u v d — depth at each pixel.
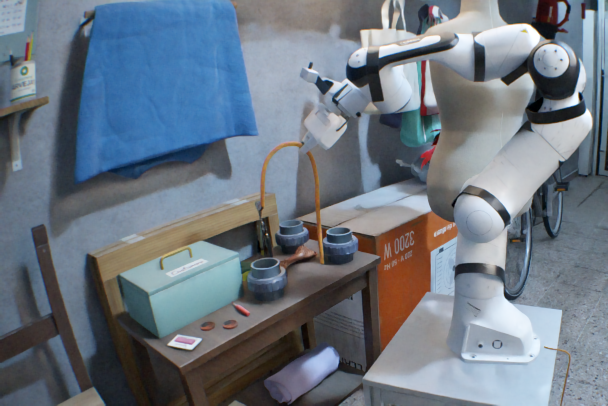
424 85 1.877
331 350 1.503
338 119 1.037
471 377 0.996
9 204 0.792
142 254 1.133
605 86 5.166
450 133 1.323
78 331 1.043
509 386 0.964
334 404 1.377
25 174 0.820
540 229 3.604
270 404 1.357
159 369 1.325
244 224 1.447
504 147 0.938
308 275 1.261
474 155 1.314
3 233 0.788
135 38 0.917
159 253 1.183
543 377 0.990
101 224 1.070
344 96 1.065
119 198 1.107
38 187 0.865
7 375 0.824
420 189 2.107
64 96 0.867
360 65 0.938
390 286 1.660
